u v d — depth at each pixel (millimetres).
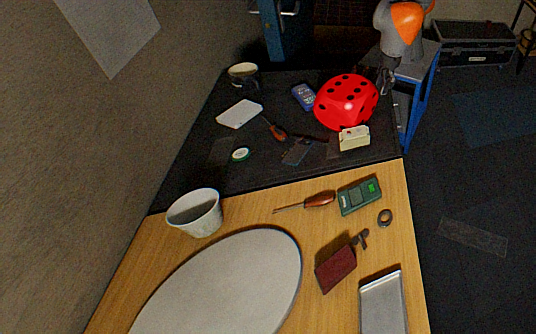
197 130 779
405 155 1815
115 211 550
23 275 396
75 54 472
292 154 794
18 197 390
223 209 652
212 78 939
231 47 1090
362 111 890
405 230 732
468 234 1537
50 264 431
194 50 832
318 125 906
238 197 680
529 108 2613
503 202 1757
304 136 860
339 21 2838
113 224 545
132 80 595
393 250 687
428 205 1600
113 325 476
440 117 2186
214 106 852
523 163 2061
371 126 965
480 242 1521
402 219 751
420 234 1464
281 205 693
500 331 1242
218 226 617
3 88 374
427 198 1631
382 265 656
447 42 2365
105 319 479
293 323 540
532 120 2485
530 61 3383
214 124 807
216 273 550
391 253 681
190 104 809
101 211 519
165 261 556
